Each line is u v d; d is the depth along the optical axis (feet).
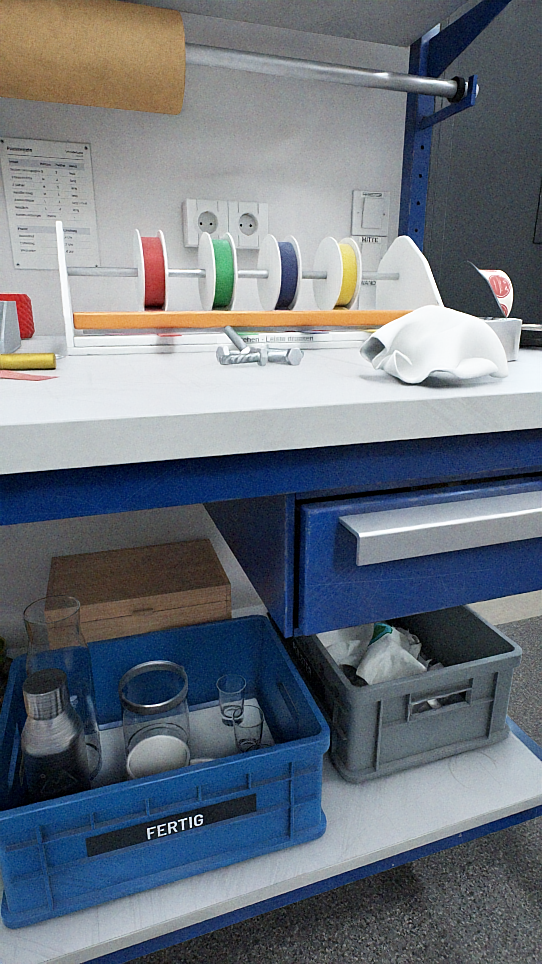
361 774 2.667
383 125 3.708
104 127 3.208
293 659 3.317
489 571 1.541
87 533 3.866
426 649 3.620
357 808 2.570
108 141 3.234
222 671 3.126
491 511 1.366
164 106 2.656
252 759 2.149
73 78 2.446
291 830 2.328
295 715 2.695
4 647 3.397
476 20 3.016
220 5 3.015
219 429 1.111
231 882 2.243
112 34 2.393
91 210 3.297
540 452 1.510
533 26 4.884
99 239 3.366
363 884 3.151
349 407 1.190
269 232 3.673
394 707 2.634
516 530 1.377
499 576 1.559
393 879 3.178
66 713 2.110
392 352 1.510
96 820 2.042
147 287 2.442
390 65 3.612
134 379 1.533
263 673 3.154
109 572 3.250
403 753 2.746
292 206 3.672
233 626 3.062
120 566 3.323
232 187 3.520
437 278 4.129
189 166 3.407
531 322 5.777
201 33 3.227
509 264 5.495
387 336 1.440
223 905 2.171
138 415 1.058
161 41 2.456
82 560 3.399
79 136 3.182
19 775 2.467
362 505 1.345
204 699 3.144
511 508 1.386
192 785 2.097
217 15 3.121
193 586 3.093
